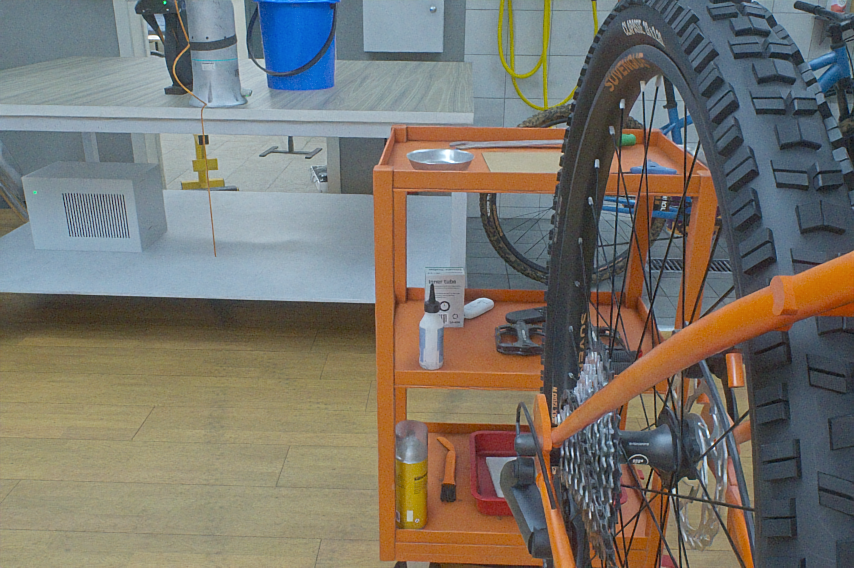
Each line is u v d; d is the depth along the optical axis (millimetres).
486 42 3590
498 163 1313
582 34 3563
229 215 3104
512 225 3792
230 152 5290
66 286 2385
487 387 1286
